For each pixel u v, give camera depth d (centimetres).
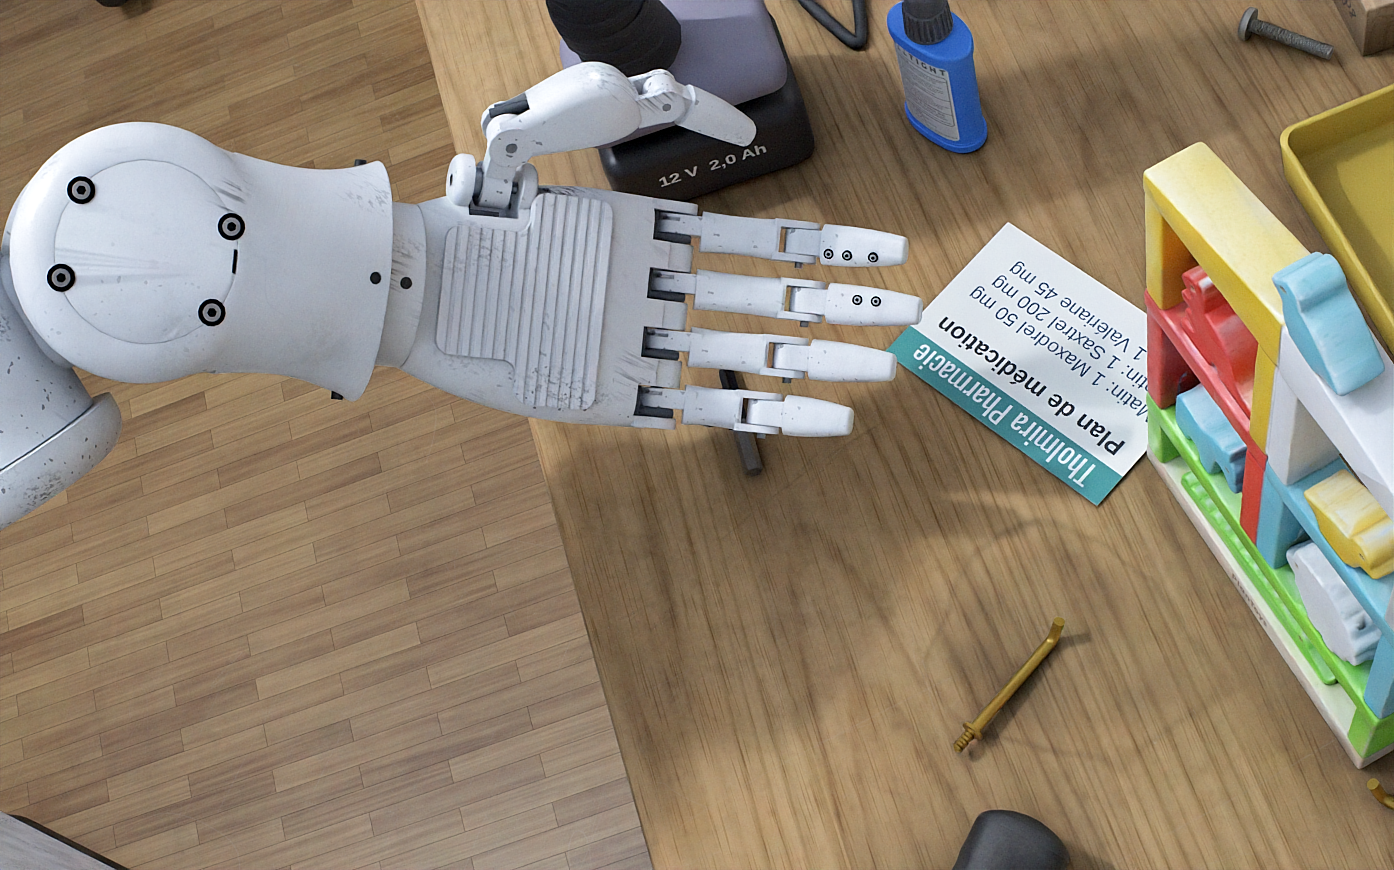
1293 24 79.4
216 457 190.6
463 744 171.6
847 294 67.8
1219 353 58.9
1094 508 71.8
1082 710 68.5
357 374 62.0
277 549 184.5
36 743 180.6
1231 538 68.0
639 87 64.5
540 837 166.3
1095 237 76.9
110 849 174.1
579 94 62.6
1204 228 54.3
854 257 67.6
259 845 171.3
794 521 74.1
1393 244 73.6
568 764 168.7
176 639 182.4
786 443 75.7
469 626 176.6
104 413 59.6
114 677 182.0
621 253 66.3
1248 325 54.2
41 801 177.8
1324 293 49.8
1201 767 66.7
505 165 63.7
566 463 77.3
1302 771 65.9
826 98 82.6
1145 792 66.7
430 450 185.8
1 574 190.0
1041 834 63.6
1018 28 82.1
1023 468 73.1
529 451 183.4
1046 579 71.0
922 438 74.6
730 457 75.9
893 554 72.7
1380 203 74.5
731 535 74.4
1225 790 66.2
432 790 170.3
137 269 57.0
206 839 172.6
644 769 71.0
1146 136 78.5
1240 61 79.1
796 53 84.0
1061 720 68.5
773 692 71.3
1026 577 71.2
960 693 69.7
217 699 178.7
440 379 64.8
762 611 72.8
